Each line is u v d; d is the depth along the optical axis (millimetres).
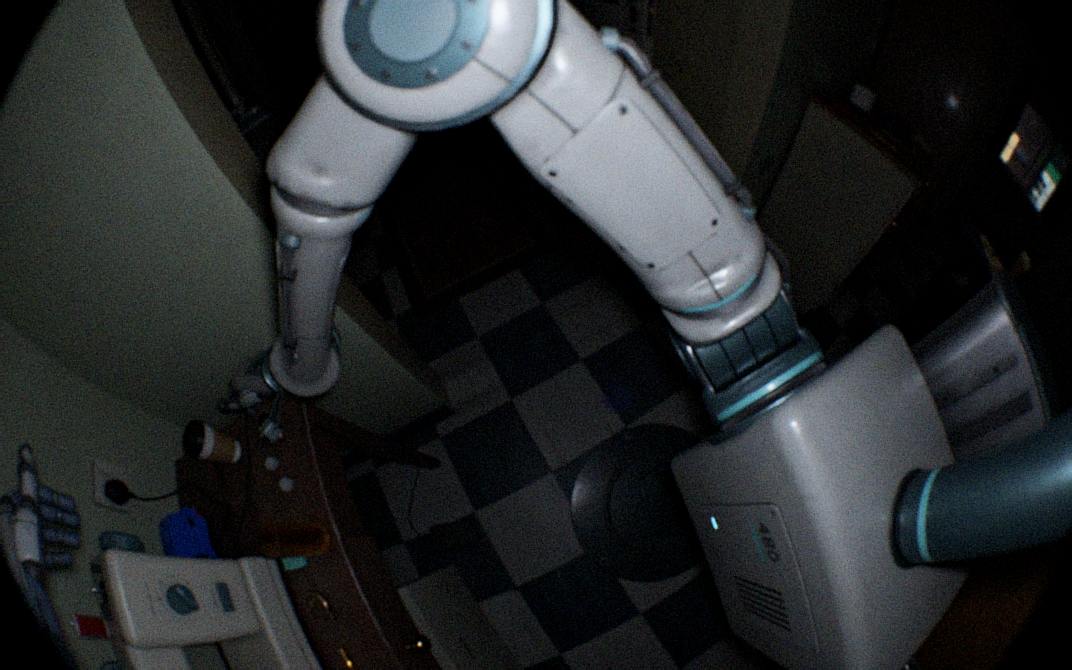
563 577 870
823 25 432
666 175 131
